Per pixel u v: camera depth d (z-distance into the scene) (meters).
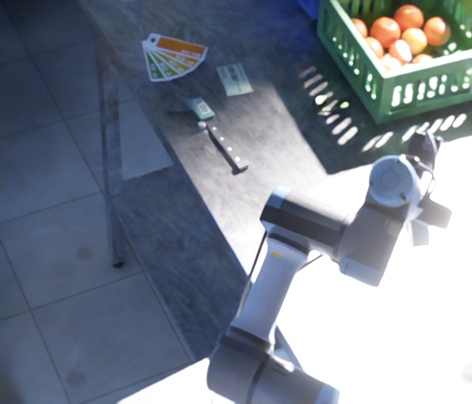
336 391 1.536
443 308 2.107
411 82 2.381
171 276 2.965
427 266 2.173
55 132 3.724
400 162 1.554
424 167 1.601
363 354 2.033
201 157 2.351
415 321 2.085
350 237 1.571
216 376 1.564
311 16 2.641
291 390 1.533
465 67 2.400
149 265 2.987
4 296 3.270
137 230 3.067
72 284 3.306
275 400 1.536
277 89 2.497
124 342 3.175
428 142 1.678
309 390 1.530
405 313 2.097
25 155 3.650
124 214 3.104
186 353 3.156
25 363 3.119
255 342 1.570
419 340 2.057
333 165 2.346
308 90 2.498
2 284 3.299
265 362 1.553
